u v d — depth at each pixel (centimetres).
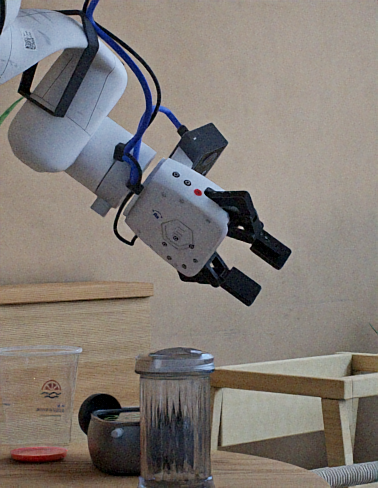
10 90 257.3
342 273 321.5
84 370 249.7
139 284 257.0
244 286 156.9
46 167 144.4
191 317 288.8
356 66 324.7
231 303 296.8
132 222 154.9
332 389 248.7
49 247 263.6
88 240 270.0
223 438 271.8
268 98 304.4
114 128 152.5
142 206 152.6
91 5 139.1
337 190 320.2
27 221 260.0
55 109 141.8
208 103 292.0
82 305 249.3
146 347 259.8
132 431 146.4
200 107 290.4
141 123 145.7
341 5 321.0
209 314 292.4
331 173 318.8
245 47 299.5
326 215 317.6
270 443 305.2
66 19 139.1
